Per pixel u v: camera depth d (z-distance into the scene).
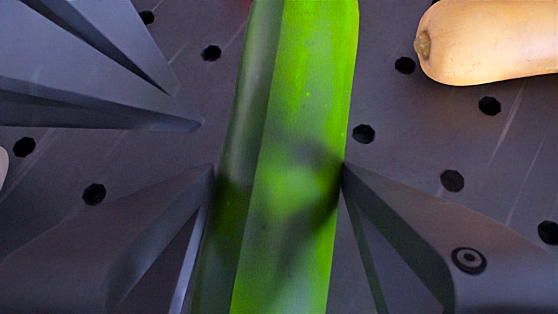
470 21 0.194
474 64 0.199
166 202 0.103
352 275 0.195
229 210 0.131
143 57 0.114
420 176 0.213
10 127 0.229
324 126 0.133
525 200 0.207
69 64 0.098
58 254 0.075
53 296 0.070
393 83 0.235
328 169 0.135
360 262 0.197
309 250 0.129
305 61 0.128
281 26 0.128
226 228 0.129
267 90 0.130
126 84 0.109
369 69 0.239
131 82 0.110
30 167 0.220
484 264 0.071
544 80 0.233
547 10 0.192
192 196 0.120
